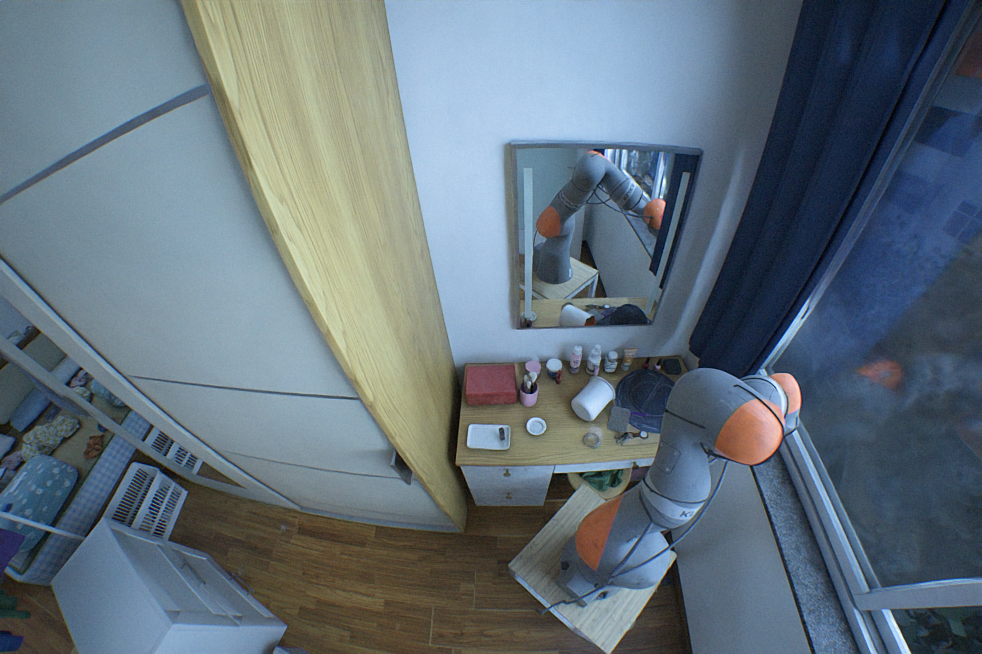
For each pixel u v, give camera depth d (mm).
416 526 1525
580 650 1076
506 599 1291
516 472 1210
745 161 780
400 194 776
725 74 627
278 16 272
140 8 177
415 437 844
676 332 1297
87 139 257
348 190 507
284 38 292
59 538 952
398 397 736
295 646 1085
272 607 1216
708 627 887
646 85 684
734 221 922
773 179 656
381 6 558
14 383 1485
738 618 744
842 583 494
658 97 701
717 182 840
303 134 366
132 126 257
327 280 450
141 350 599
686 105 703
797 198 587
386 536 1550
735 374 890
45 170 274
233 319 495
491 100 747
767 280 719
